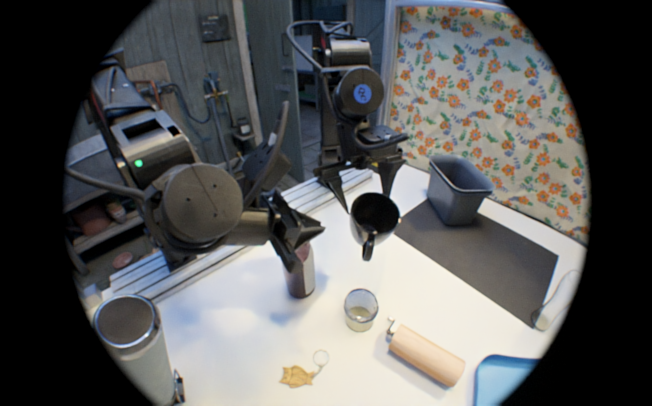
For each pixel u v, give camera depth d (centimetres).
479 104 69.4
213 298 49.3
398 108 91.8
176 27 159.4
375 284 51.9
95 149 149.5
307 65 413.1
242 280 53.3
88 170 121.1
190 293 50.2
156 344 22.4
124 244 167.5
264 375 37.2
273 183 24.8
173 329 43.1
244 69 213.4
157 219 42.3
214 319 45.4
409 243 61.8
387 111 92.4
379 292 50.3
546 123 55.8
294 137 209.1
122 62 29.6
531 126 59.3
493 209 72.7
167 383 27.3
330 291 50.7
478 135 73.6
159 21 149.0
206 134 215.8
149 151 20.4
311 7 534.1
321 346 41.3
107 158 127.2
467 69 67.1
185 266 51.8
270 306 48.0
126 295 23.6
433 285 51.1
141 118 22.1
